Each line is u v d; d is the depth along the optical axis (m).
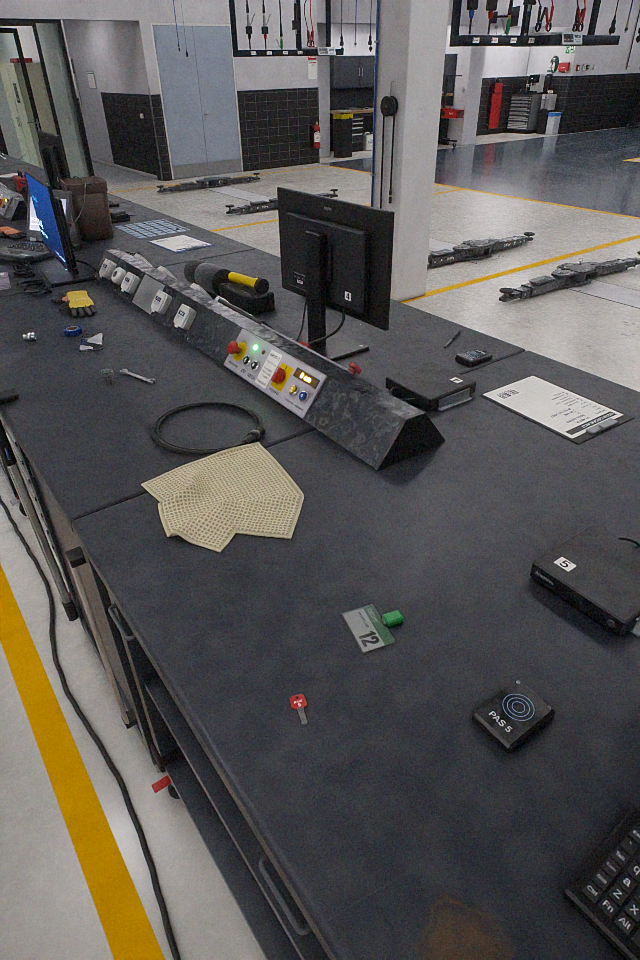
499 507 1.260
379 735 0.838
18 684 2.109
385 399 1.447
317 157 13.109
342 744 0.828
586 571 1.041
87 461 1.439
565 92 16.682
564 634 0.979
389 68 4.516
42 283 2.592
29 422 1.604
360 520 1.233
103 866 1.622
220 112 11.515
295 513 1.251
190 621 1.017
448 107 15.137
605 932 0.633
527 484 1.327
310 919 0.672
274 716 0.865
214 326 1.970
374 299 1.746
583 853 0.709
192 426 1.570
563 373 1.792
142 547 1.176
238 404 1.651
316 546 1.169
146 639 0.989
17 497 2.826
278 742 0.832
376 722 0.854
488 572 1.101
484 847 0.716
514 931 0.646
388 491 1.315
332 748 0.823
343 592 1.066
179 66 10.747
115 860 1.634
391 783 0.782
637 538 1.171
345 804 0.761
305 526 1.221
